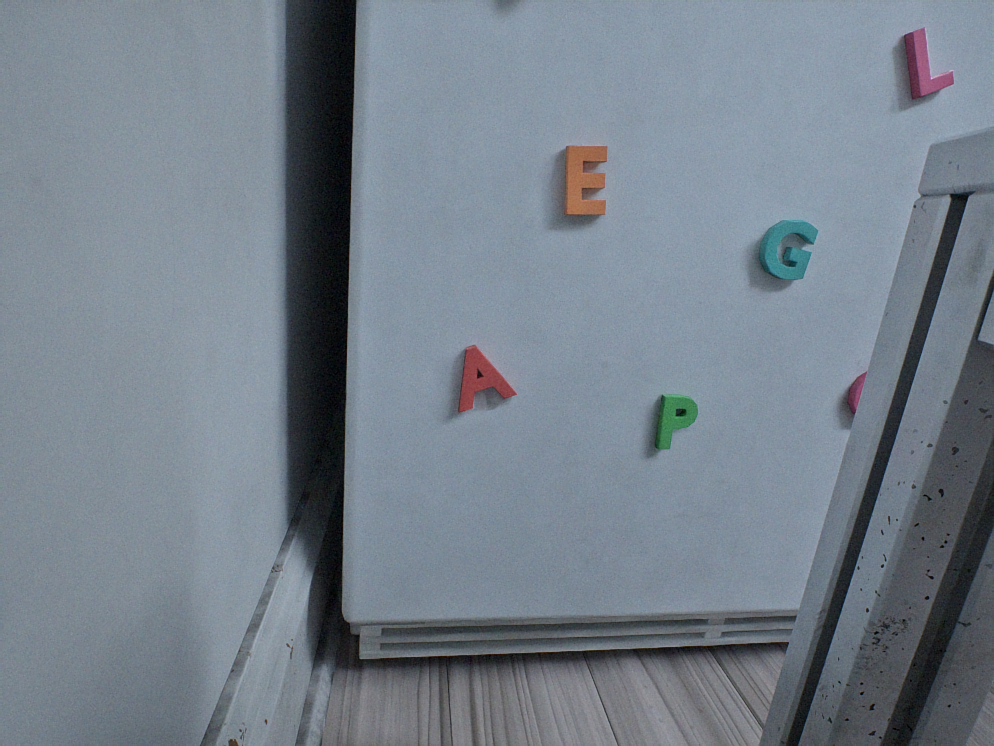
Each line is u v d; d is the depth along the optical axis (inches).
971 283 5.31
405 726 18.87
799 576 19.58
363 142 13.50
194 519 9.83
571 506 17.28
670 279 15.70
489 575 17.52
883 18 14.57
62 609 6.02
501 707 20.01
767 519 18.64
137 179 7.16
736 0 13.88
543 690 20.95
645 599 18.78
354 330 14.77
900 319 6.39
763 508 18.48
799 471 18.29
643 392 16.56
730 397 17.08
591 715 20.05
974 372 5.37
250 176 12.02
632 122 14.33
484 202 14.31
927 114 15.51
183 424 9.12
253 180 12.25
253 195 12.32
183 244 8.73
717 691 21.70
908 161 15.82
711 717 20.46
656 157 14.68
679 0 13.68
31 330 5.30
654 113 14.35
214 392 10.52
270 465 15.30
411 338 15.01
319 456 23.62
